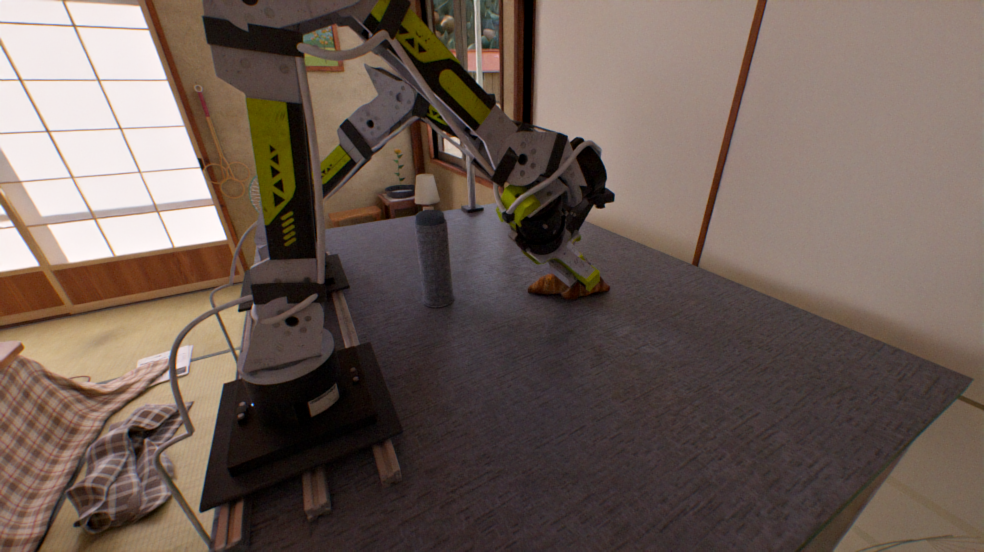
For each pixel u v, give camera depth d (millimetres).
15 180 1921
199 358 1837
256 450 369
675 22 922
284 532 338
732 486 372
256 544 330
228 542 316
